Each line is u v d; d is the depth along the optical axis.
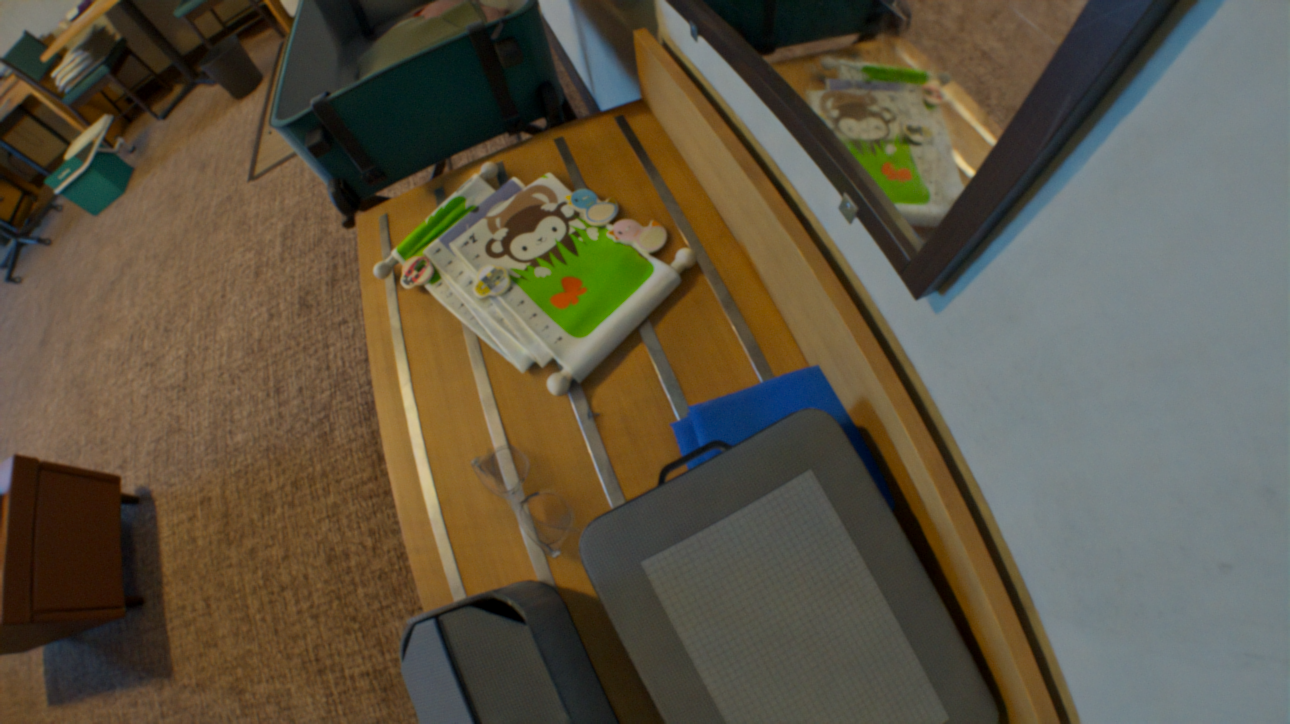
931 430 0.370
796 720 0.296
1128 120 0.127
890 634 0.312
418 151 0.641
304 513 0.997
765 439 0.379
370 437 1.057
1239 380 0.114
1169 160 0.117
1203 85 0.094
